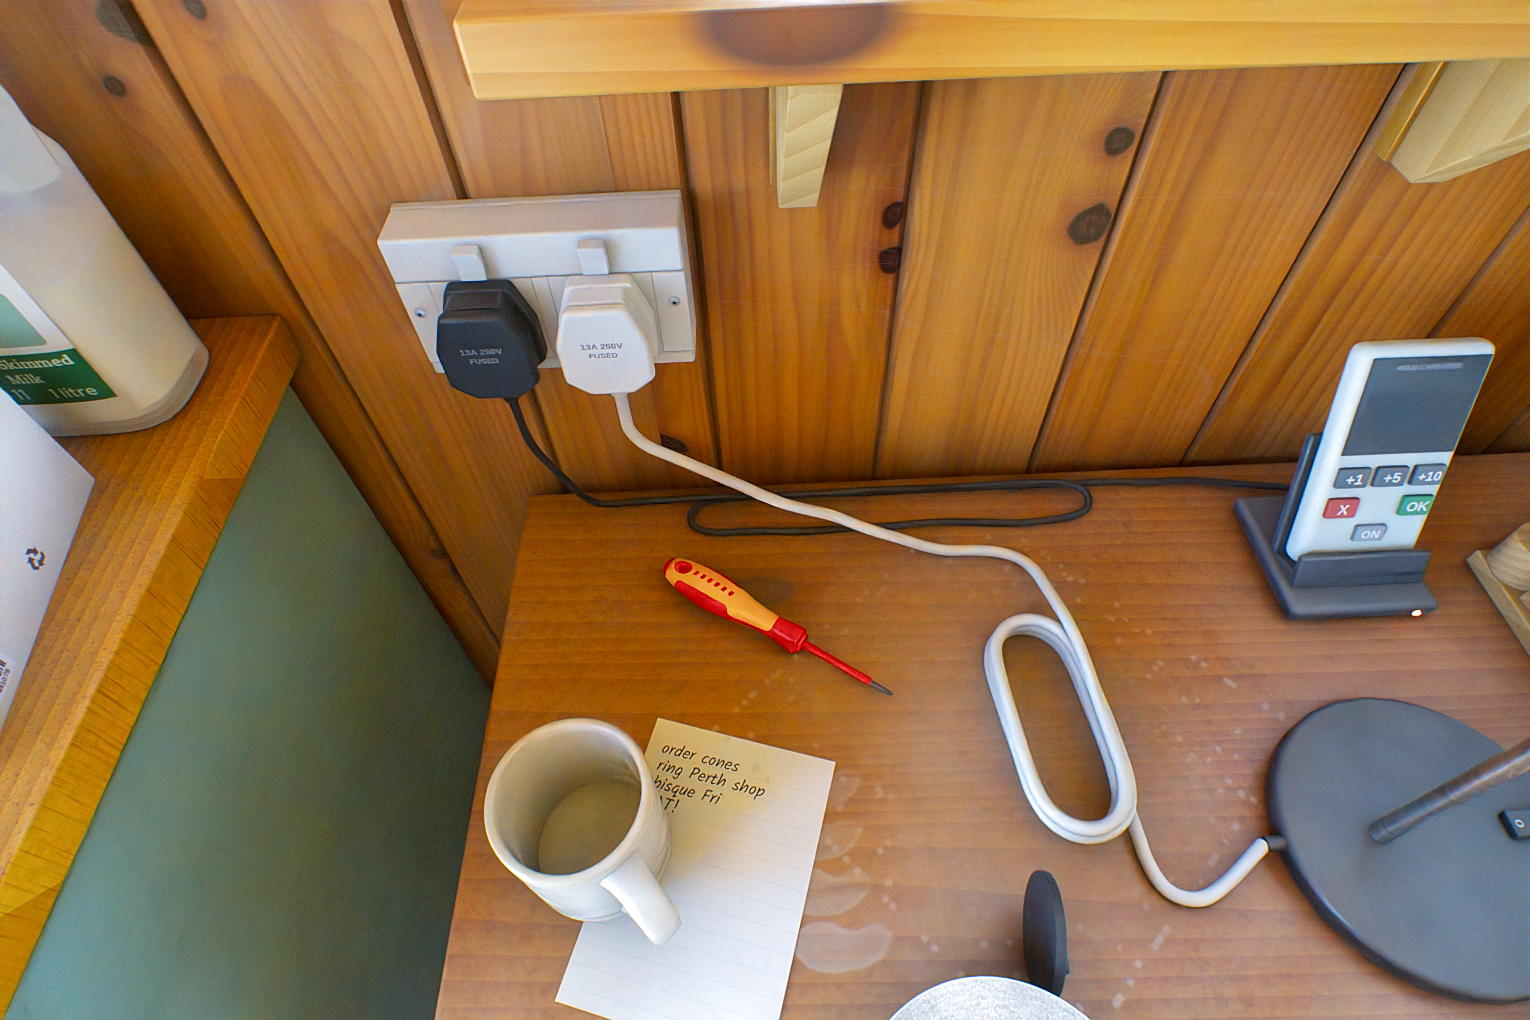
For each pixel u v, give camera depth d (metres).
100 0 0.336
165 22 0.343
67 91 0.364
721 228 0.431
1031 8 0.217
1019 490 0.571
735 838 0.433
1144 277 0.464
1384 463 0.466
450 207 0.409
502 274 0.409
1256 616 0.505
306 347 0.485
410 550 0.651
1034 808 0.427
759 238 0.437
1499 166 0.415
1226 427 0.566
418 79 0.366
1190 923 0.402
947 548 0.534
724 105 0.380
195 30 0.346
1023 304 0.477
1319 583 0.498
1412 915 0.386
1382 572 0.495
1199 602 0.512
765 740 0.466
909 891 0.415
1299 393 0.542
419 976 0.622
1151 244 0.447
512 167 0.400
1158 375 0.525
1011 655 0.494
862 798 0.444
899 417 0.548
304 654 0.488
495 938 0.407
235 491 0.414
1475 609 0.503
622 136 0.390
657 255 0.403
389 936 0.577
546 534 0.560
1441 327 0.502
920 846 0.428
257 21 0.344
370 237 0.428
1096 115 0.389
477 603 0.718
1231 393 0.540
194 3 0.338
